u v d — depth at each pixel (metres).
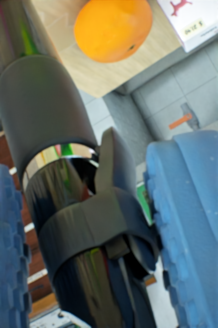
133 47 0.461
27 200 0.075
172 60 2.484
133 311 0.058
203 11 0.459
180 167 0.063
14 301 0.059
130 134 2.361
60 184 0.071
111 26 0.428
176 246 0.058
